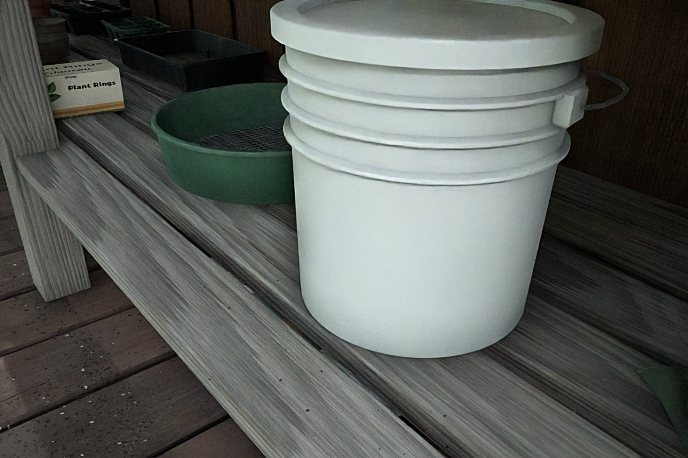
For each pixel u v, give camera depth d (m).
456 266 0.426
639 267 0.595
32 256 0.906
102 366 0.811
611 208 0.712
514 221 0.425
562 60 0.363
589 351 0.481
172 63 1.092
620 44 0.755
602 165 0.821
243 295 0.543
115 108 1.010
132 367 0.811
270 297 0.563
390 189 0.400
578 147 0.841
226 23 1.486
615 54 0.763
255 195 0.698
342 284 0.459
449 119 0.370
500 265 0.440
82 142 0.914
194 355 0.472
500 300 0.461
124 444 0.695
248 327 0.502
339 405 0.425
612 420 0.423
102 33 1.613
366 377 0.471
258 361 0.465
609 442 0.399
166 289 0.550
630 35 0.742
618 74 0.768
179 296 0.541
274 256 0.604
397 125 0.377
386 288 0.440
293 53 0.415
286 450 0.390
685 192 0.745
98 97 0.988
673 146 0.740
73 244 0.928
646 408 0.426
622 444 0.398
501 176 0.391
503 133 0.382
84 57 1.362
